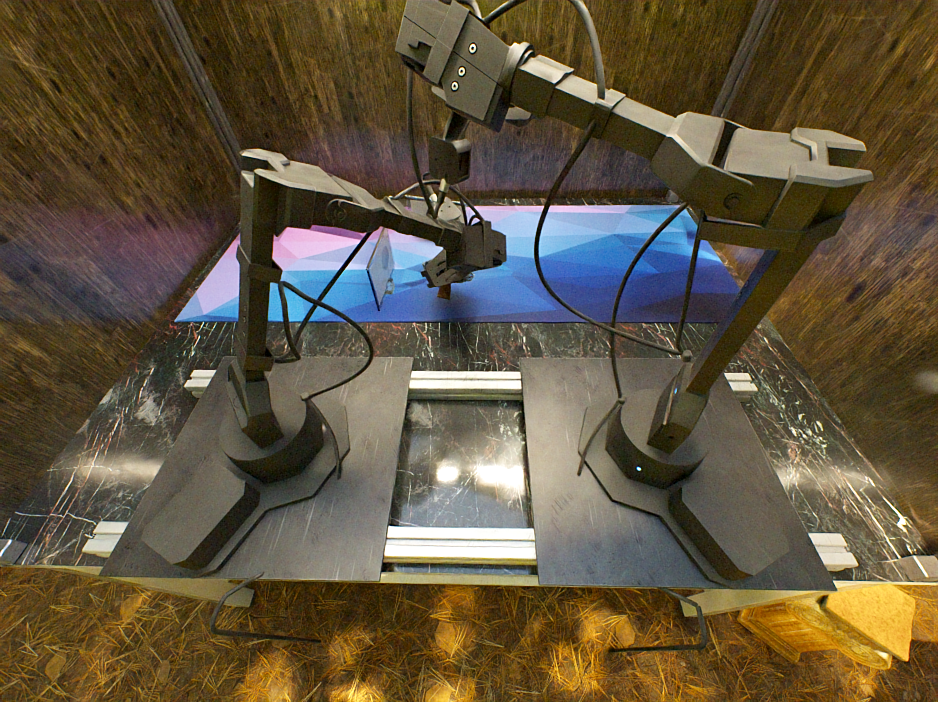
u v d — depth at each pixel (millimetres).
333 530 521
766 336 803
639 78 948
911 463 560
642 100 985
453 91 323
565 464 578
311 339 819
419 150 1094
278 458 520
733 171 255
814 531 553
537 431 615
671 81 952
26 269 604
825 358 699
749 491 547
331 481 567
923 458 545
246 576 487
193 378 714
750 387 671
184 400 721
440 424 678
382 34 890
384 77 957
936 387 530
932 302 535
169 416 699
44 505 596
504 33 885
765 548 450
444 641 1065
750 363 756
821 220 264
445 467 626
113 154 746
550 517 528
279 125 1049
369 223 394
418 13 313
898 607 804
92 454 652
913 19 560
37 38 617
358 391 672
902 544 540
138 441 666
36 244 617
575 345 795
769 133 293
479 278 940
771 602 786
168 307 880
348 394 668
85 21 692
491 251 572
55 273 645
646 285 912
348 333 829
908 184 565
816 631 891
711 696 982
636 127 285
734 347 370
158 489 563
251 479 561
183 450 604
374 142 1079
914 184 557
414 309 871
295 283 940
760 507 532
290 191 328
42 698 1001
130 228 783
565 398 655
